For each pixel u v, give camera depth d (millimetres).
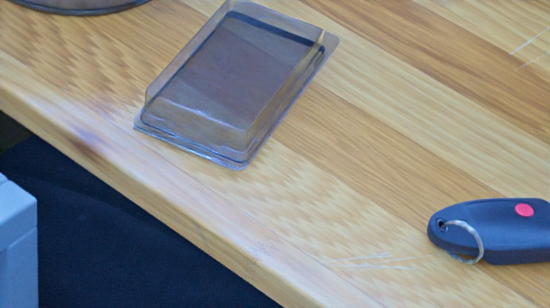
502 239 582
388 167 629
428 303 568
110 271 1208
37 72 648
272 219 593
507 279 584
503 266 590
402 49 700
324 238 589
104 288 1191
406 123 655
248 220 591
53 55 659
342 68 681
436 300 570
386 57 693
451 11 731
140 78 655
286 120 645
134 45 673
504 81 690
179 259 1227
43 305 1168
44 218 1247
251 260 575
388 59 692
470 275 583
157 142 622
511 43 716
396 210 608
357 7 723
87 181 1289
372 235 594
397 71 685
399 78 681
